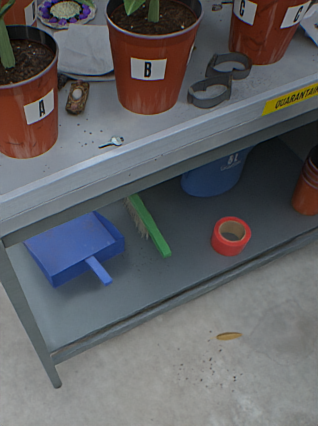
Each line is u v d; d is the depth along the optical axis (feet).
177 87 1.837
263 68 2.031
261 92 1.962
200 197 3.934
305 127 4.205
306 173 3.431
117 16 1.678
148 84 1.760
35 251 3.756
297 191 3.675
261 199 3.897
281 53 2.008
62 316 3.517
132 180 1.890
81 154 1.849
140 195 3.973
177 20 1.644
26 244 3.790
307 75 2.000
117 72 1.796
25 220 1.791
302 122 2.154
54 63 1.509
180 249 3.718
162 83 1.762
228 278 3.674
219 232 3.579
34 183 1.665
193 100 1.919
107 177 1.797
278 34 1.881
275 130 2.110
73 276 3.622
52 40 1.569
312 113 2.124
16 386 4.039
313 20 1.982
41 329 3.480
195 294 3.634
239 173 3.850
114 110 1.951
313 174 3.364
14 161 1.852
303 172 3.495
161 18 1.650
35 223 1.895
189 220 3.835
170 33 1.616
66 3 2.309
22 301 2.376
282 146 4.149
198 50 2.105
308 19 1.991
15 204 1.681
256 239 3.726
